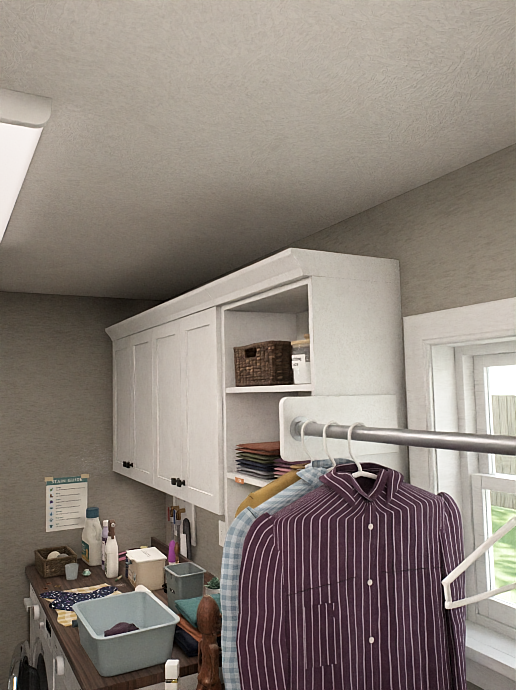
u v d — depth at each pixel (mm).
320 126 1252
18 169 1309
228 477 1973
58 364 3198
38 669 2838
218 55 981
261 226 1996
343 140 1325
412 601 1261
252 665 1109
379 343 1639
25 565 3035
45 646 2568
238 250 2325
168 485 2426
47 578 2819
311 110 1180
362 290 1627
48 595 2563
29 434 3098
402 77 1063
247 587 1119
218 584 2439
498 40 956
